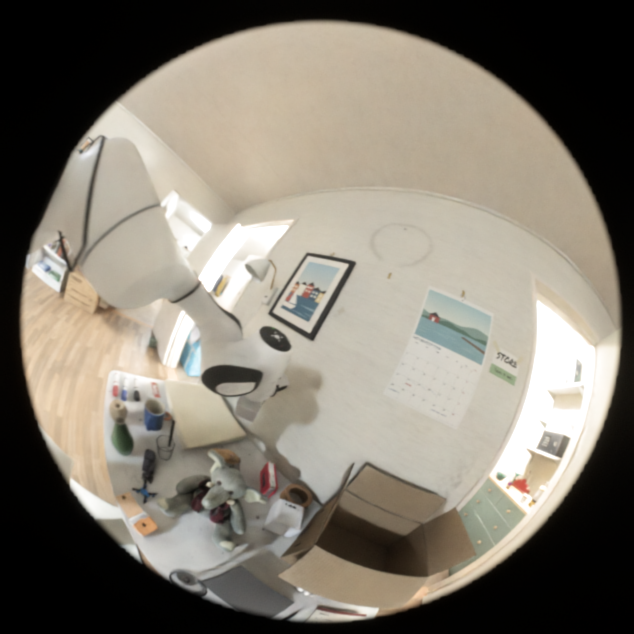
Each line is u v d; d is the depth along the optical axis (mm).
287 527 168
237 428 537
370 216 753
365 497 273
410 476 296
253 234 2658
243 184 1315
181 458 244
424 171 525
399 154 508
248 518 179
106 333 675
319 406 517
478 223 460
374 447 390
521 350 255
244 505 220
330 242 790
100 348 505
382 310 551
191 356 1549
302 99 299
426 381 400
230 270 5538
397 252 607
